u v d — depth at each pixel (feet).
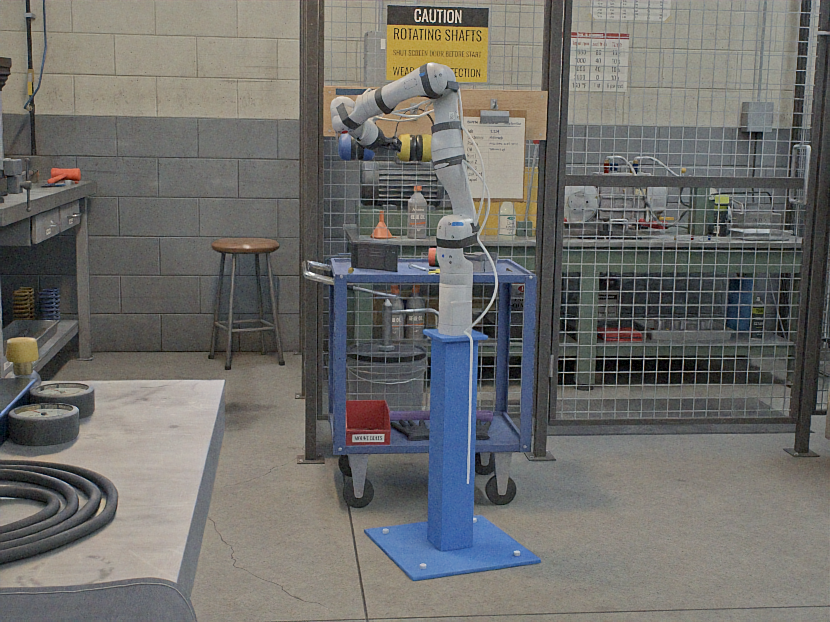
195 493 3.059
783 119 20.185
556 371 13.593
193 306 19.576
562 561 10.474
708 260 17.209
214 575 10.007
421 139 12.605
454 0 19.220
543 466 13.400
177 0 18.730
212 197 19.311
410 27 12.746
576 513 11.786
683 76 19.862
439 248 10.262
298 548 10.674
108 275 19.332
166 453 3.422
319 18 12.632
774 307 20.741
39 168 18.924
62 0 18.535
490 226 17.515
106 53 18.743
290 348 19.882
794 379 13.945
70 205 16.721
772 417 13.996
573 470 13.266
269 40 18.994
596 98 19.757
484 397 16.766
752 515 11.833
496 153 12.973
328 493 12.277
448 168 10.168
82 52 18.699
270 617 9.178
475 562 10.303
